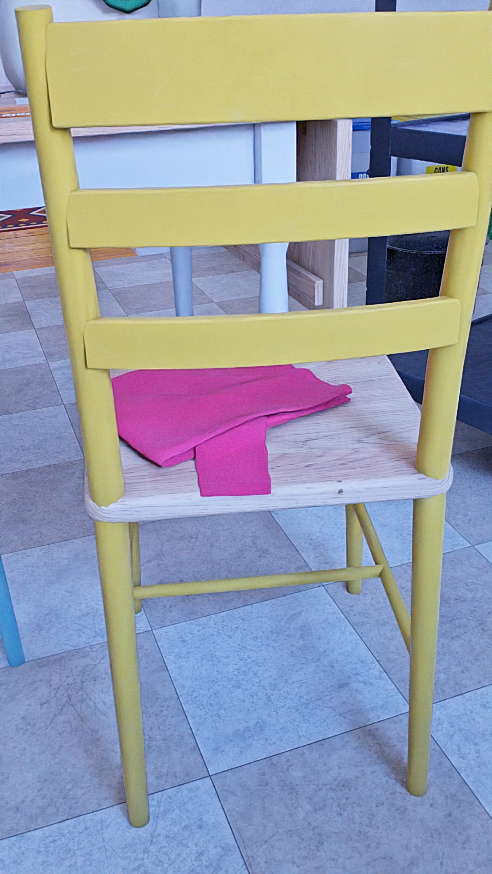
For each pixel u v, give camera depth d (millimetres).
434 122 1576
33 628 1287
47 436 1875
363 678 1171
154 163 1229
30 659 1224
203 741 1077
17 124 1070
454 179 630
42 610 1325
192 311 1994
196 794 1003
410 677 926
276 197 607
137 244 622
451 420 774
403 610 1004
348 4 3108
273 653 1223
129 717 891
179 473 824
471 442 1793
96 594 1359
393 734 1078
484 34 568
